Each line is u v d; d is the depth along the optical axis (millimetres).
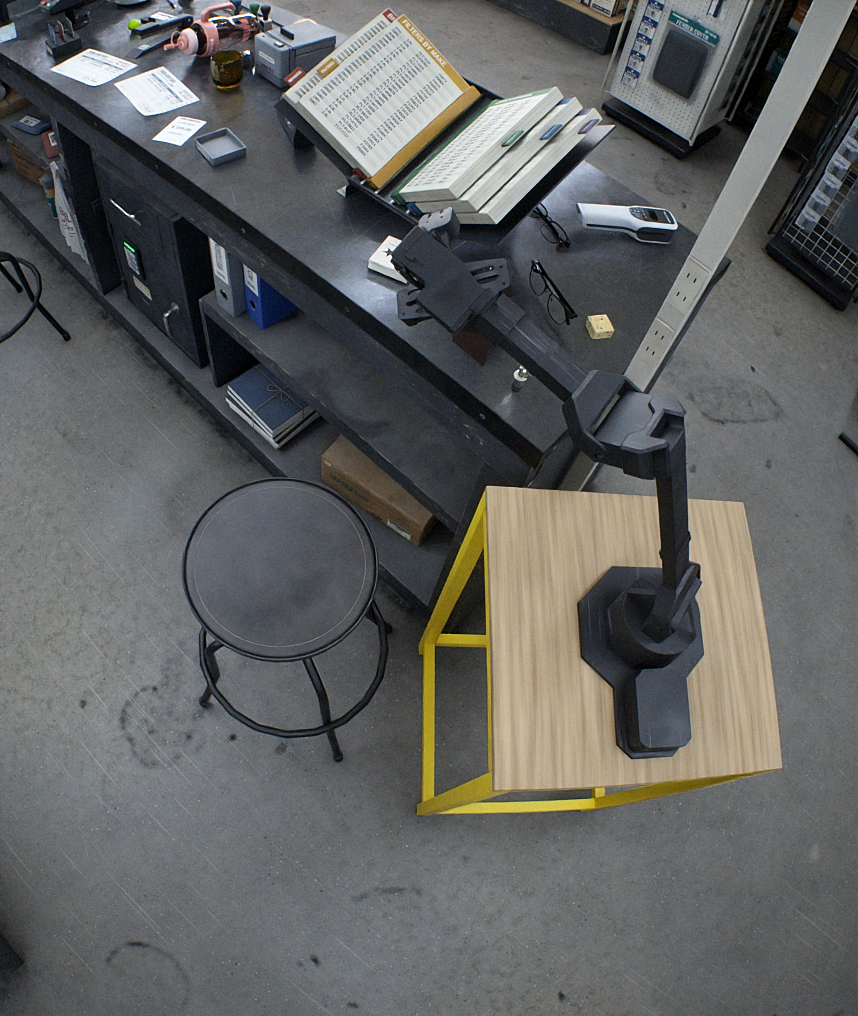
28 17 1719
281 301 1728
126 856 1559
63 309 2369
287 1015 1407
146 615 1883
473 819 1717
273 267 1310
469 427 1190
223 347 2032
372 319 1175
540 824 1724
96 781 1643
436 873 1638
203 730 1753
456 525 1577
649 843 1714
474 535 1218
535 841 1700
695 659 1006
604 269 1297
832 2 519
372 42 1146
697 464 2331
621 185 1448
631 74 3092
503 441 1133
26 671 1754
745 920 1605
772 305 2801
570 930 1583
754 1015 1452
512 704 959
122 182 1707
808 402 2550
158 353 2213
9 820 1546
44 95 1571
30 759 1639
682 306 968
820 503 2319
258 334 1753
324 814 1686
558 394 758
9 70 1642
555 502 1121
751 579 1092
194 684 1810
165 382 2258
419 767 1772
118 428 2156
